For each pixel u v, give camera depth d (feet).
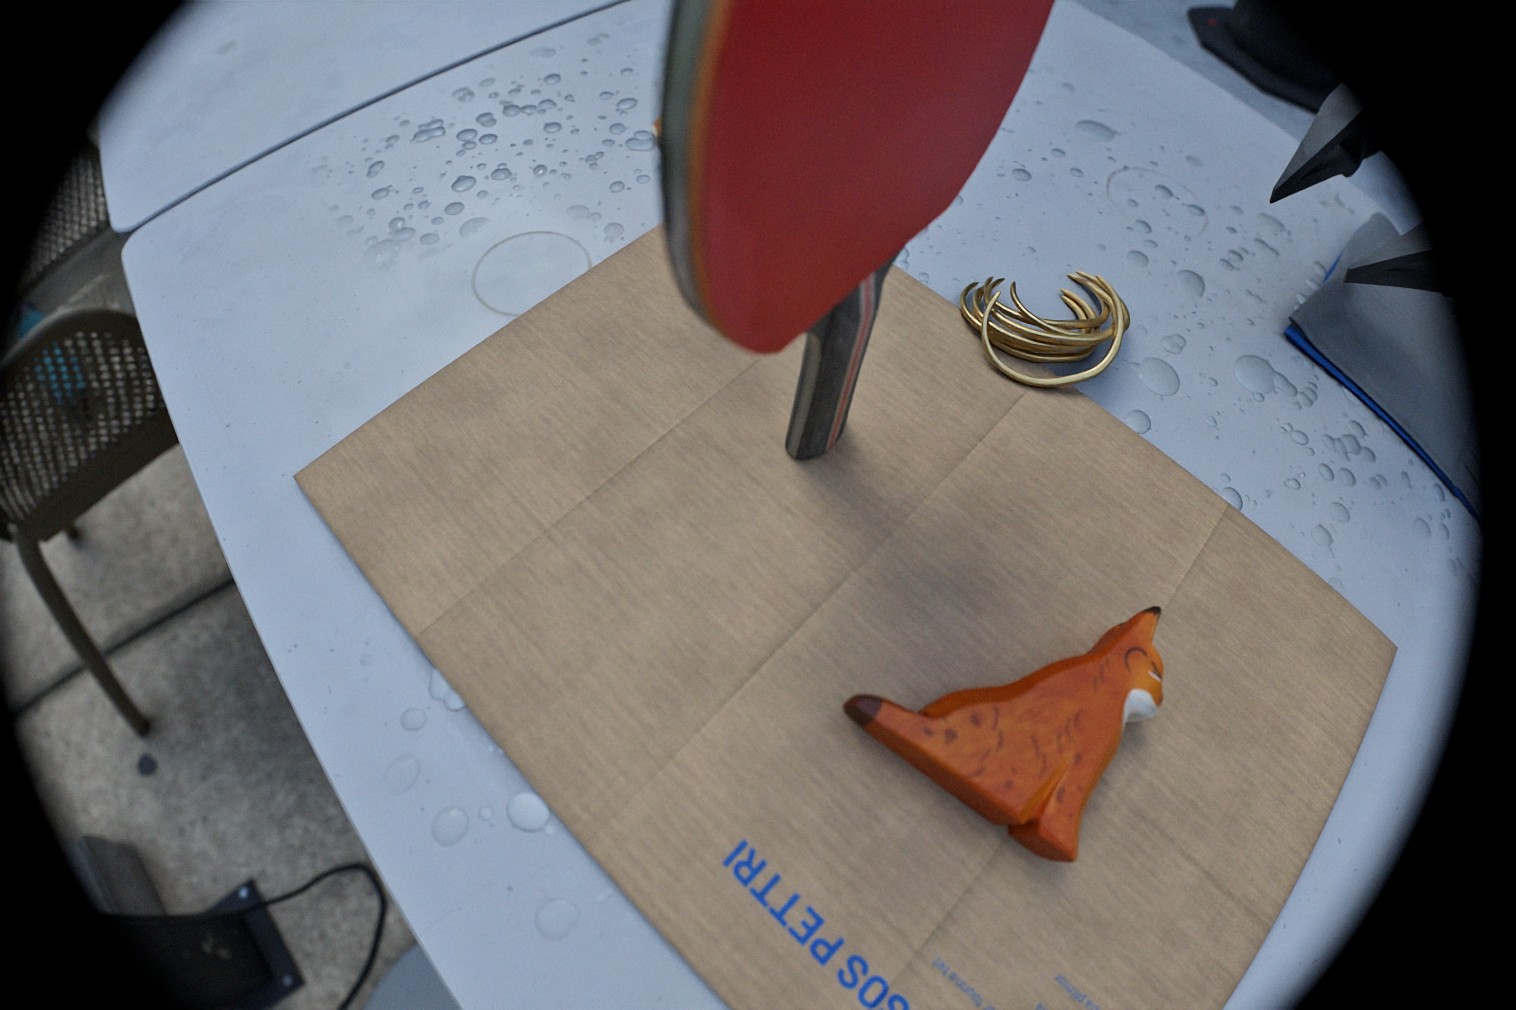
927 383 1.017
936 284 1.134
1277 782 0.752
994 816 0.704
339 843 2.839
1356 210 1.315
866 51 0.405
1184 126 1.405
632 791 0.750
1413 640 0.849
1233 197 1.290
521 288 1.116
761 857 0.721
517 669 0.811
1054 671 0.730
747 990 0.660
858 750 0.774
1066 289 1.138
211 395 1.013
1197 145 1.371
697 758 0.768
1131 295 1.138
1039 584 0.871
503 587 0.859
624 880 0.708
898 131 0.511
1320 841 0.729
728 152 0.373
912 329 1.066
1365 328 1.092
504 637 0.829
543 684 0.803
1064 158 1.316
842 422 0.918
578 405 0.989
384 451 0.949
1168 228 1.225
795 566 0.878
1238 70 1.826
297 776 2.963
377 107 1.374
